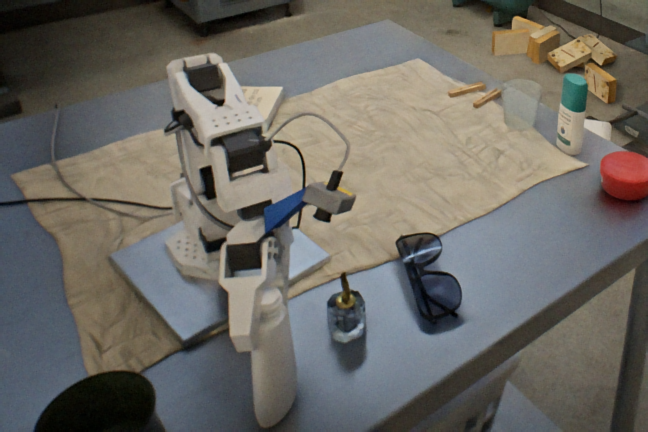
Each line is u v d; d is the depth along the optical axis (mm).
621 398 1175
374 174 1035
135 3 3788
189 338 740
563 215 974
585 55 3362
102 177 994
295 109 1188
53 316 769
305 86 1265
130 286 813
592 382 1782
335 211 629
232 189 631
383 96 1245
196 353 736
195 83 729
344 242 900
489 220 956
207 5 3393
